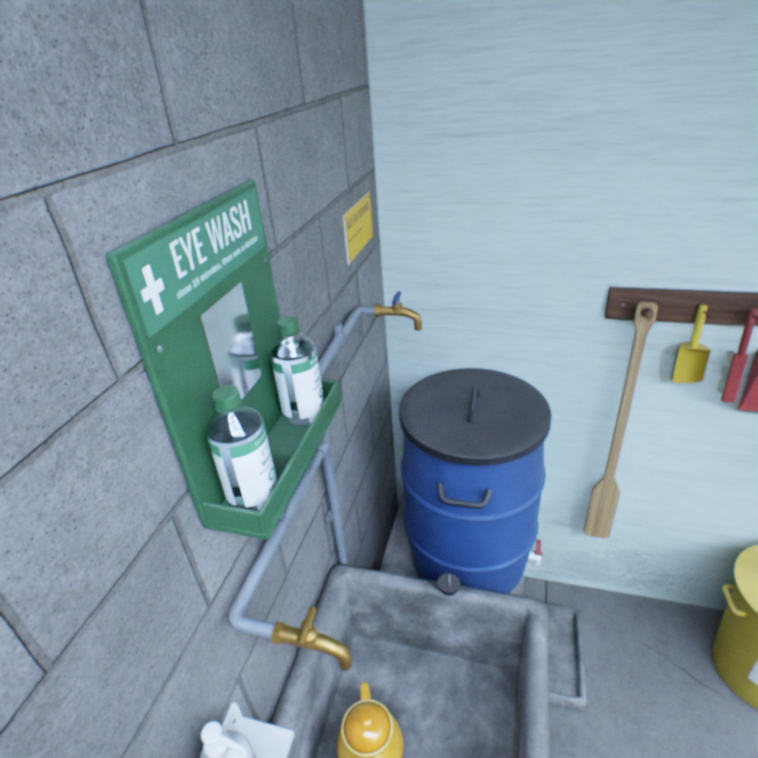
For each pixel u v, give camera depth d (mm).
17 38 414
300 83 921
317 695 1130
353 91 1193
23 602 460
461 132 1306
